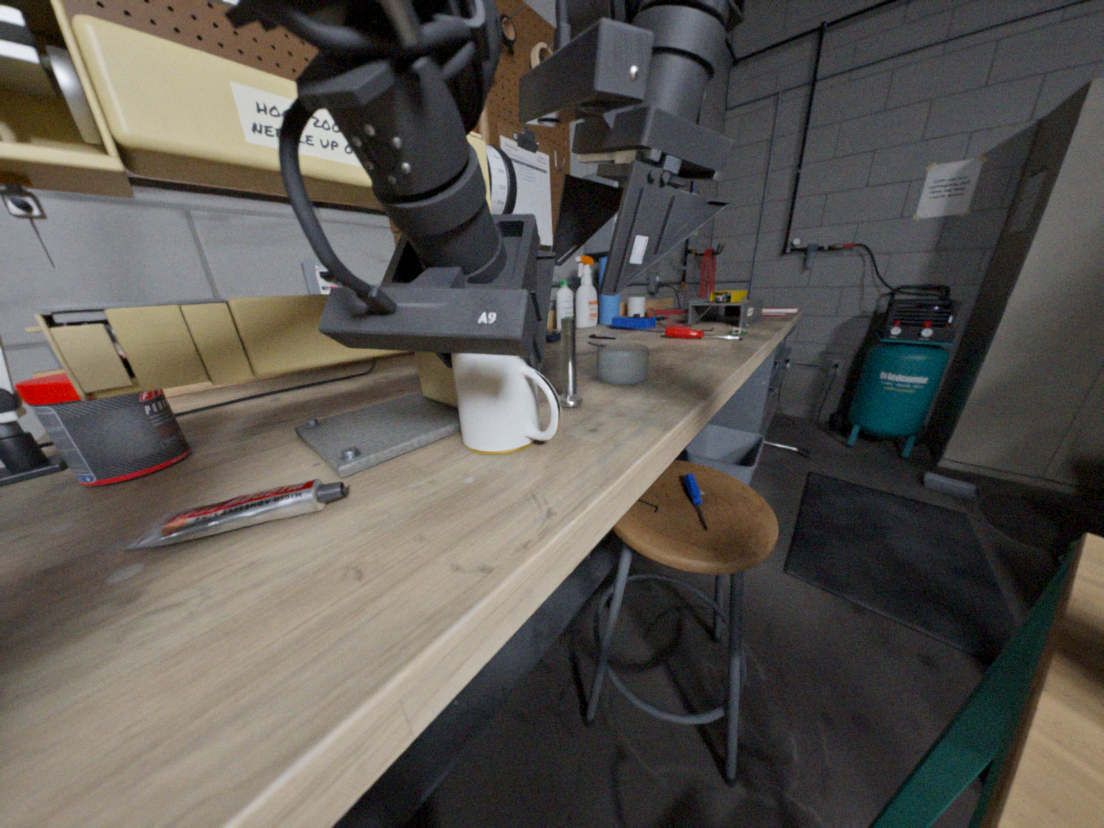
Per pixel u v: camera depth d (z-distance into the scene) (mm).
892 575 1148
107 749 105
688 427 376
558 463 278
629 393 453
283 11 96
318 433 331
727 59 2153
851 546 1287
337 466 265
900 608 1029
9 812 90
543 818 652
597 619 866
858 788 665
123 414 265
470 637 153
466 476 264
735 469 1243
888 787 662
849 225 2067
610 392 461
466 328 168
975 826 136
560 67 173
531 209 1049
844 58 1859
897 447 2044
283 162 125
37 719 112
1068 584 213
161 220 504
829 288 2225
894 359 1798
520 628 864
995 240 1703
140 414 275
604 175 222
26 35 153
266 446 334
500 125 901
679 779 698
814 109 2008
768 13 2004
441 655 140
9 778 97
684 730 779
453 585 165
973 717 313
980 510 1454
